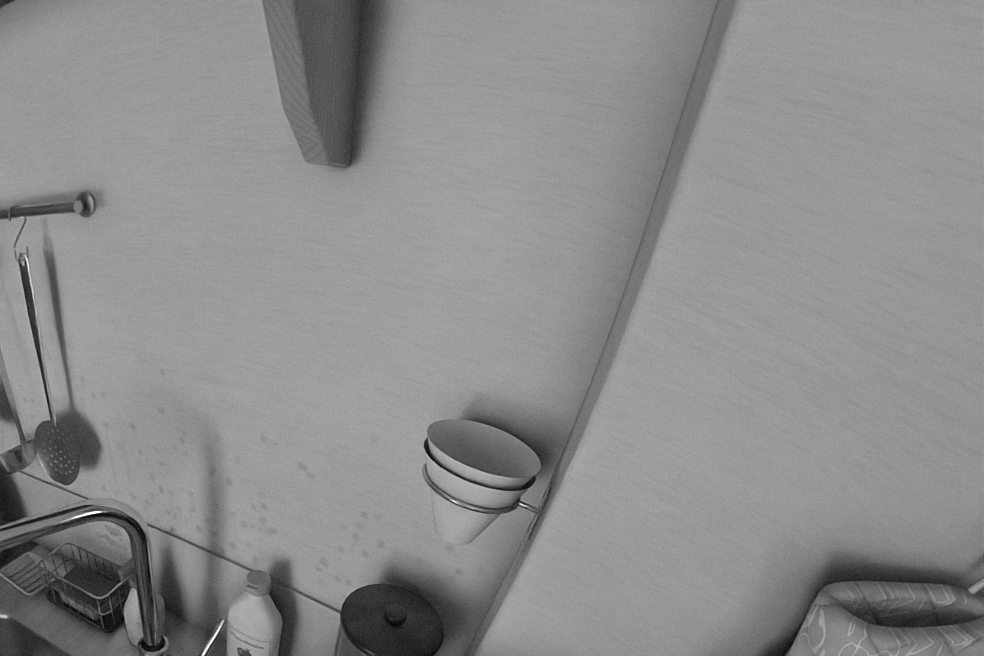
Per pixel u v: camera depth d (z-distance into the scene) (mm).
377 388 464
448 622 595
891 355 123
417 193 317
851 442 157
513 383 380
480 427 407
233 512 698
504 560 497
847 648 167
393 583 611
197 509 737
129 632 876
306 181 357
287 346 489
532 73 208
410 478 507
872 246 106
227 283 474
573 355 332
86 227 509
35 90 398
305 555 671
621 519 281
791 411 173
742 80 101
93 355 650
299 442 562
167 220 455
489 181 280
